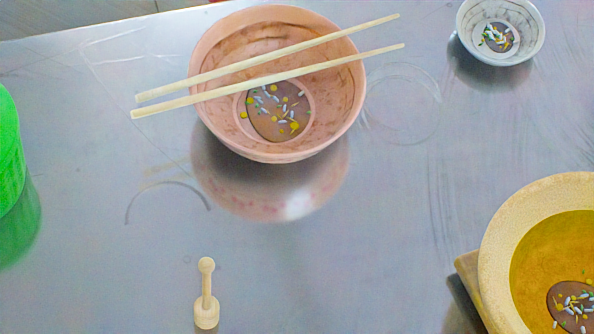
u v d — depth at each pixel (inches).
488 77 43.86
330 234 40.51
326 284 39.66
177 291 39.21
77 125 41.83
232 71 40.20
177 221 40.37
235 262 39.82
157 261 39.65
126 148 41.54
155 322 38.67
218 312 38.16
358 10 44.86
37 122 41.78
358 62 40.93
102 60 43.11
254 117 42.05
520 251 38.33
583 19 45.33
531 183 38.18
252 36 42.39
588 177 38.32
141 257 39.68
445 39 44.51
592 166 42.38
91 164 41.16
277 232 40.42
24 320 38.43
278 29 42.37
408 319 39.27
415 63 43.93
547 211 38.42
